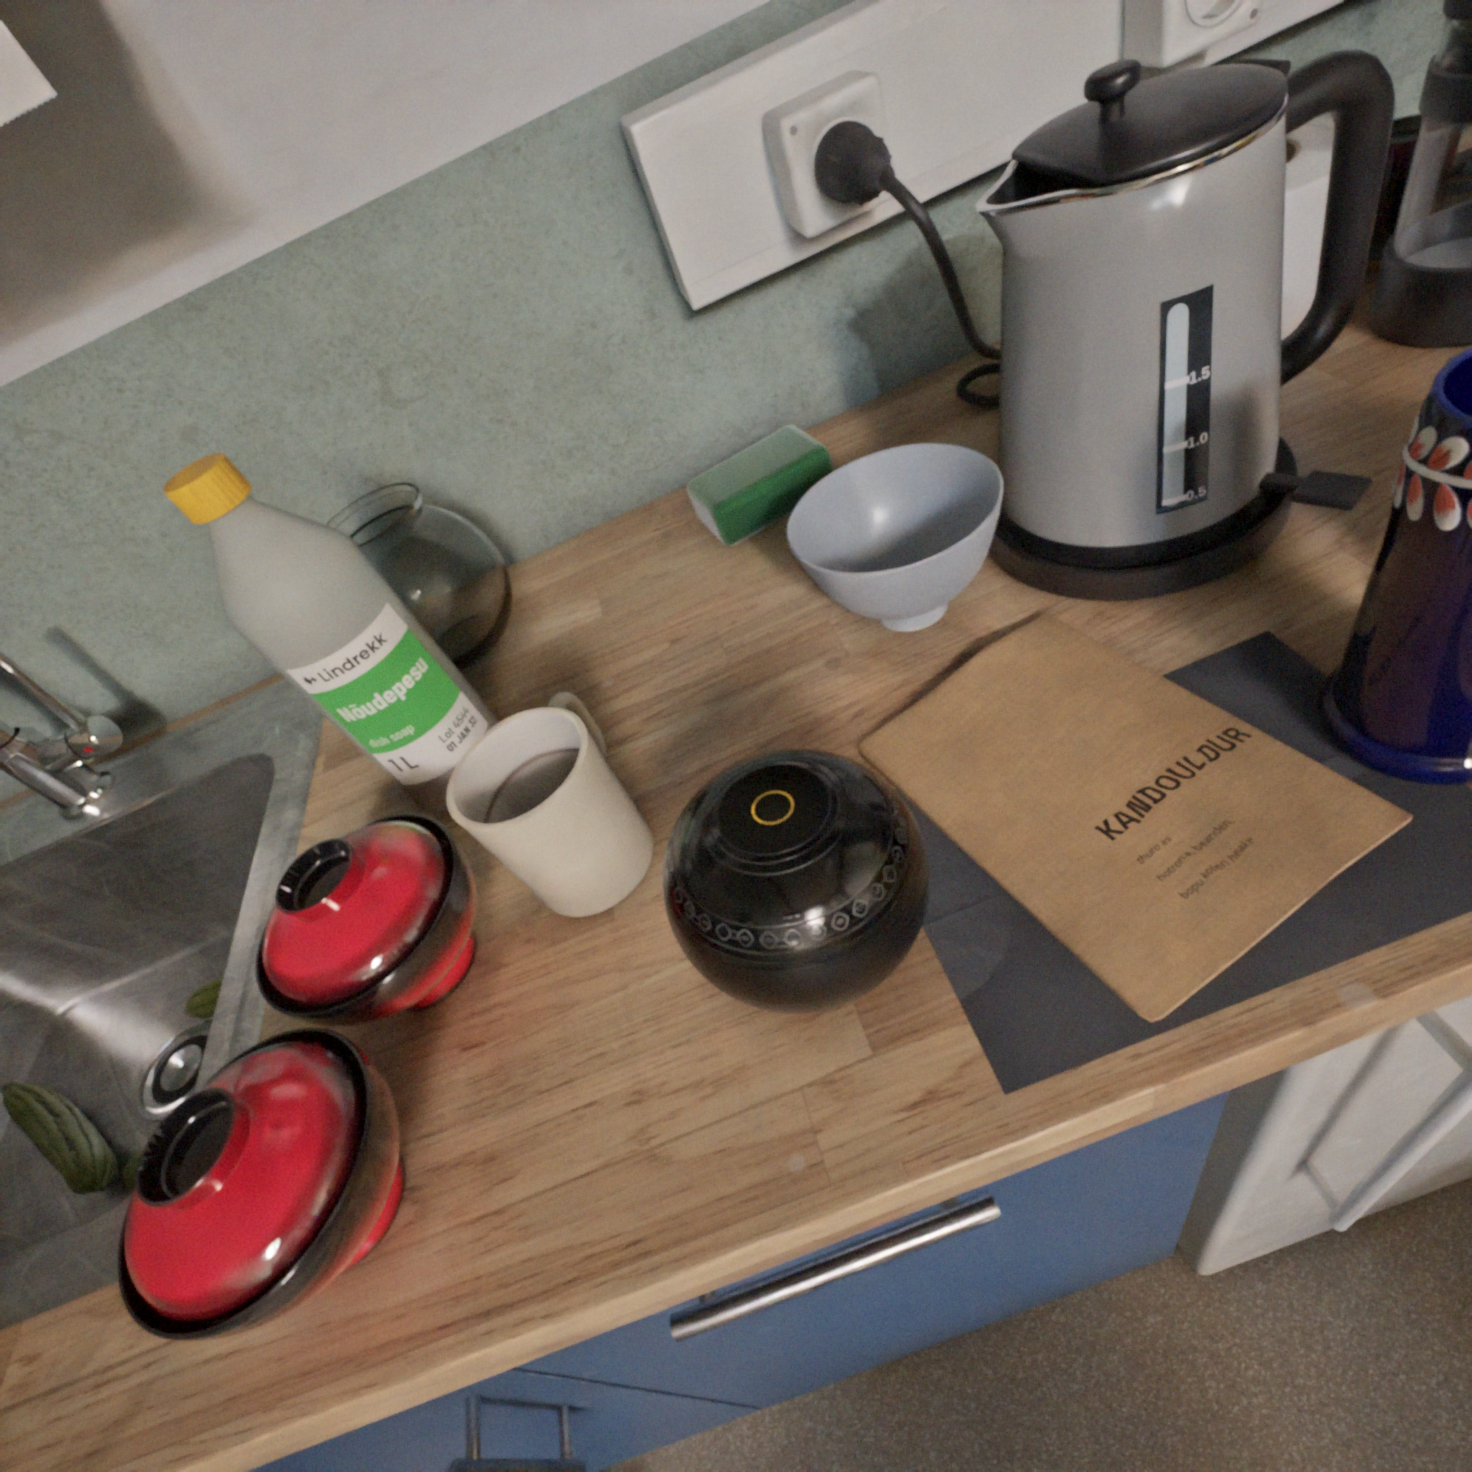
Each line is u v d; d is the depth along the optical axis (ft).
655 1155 1.166
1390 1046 1.444
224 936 2.672
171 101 1.647
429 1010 1.476
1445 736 1.074
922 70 1.768
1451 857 1.069
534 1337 1.084
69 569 2.209
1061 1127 1.021
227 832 2.428
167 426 2.036
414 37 1.670
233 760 2.287
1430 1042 1.493
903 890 1.054
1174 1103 1.072
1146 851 1.198
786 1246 1.083
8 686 2.389
